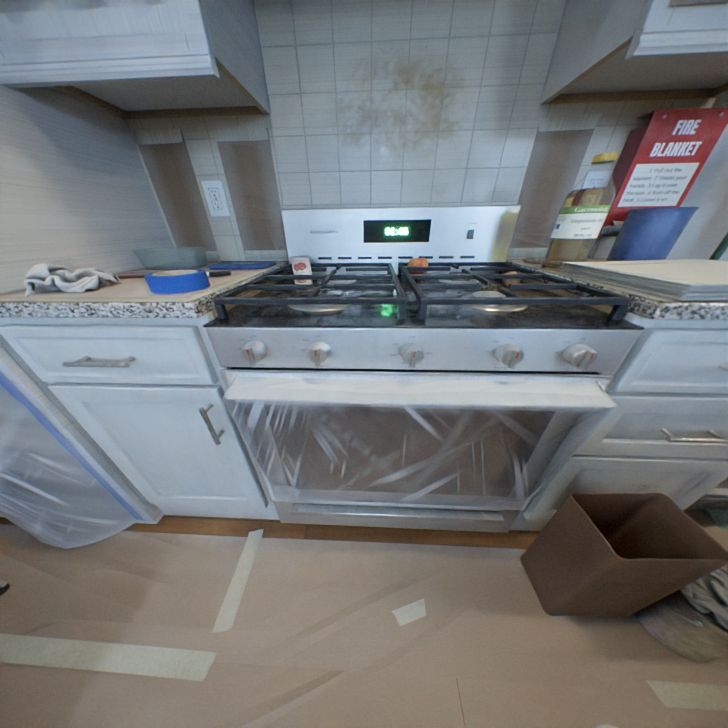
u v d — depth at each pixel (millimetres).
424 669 620
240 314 524
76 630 688
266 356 505
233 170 848
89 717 566
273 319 493
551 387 479
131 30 480
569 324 448
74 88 646
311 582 775
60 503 743
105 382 575
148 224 882
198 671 621
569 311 514
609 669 616
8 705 581
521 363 485
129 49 494
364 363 502
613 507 650
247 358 479
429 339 467
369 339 473
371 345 479
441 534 892
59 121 630
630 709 566
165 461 735
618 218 821
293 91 740
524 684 599
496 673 613
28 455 650
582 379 486
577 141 768
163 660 638
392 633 675
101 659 641
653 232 704
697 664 621
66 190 647
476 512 764
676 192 777
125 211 800
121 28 479
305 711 569
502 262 877
